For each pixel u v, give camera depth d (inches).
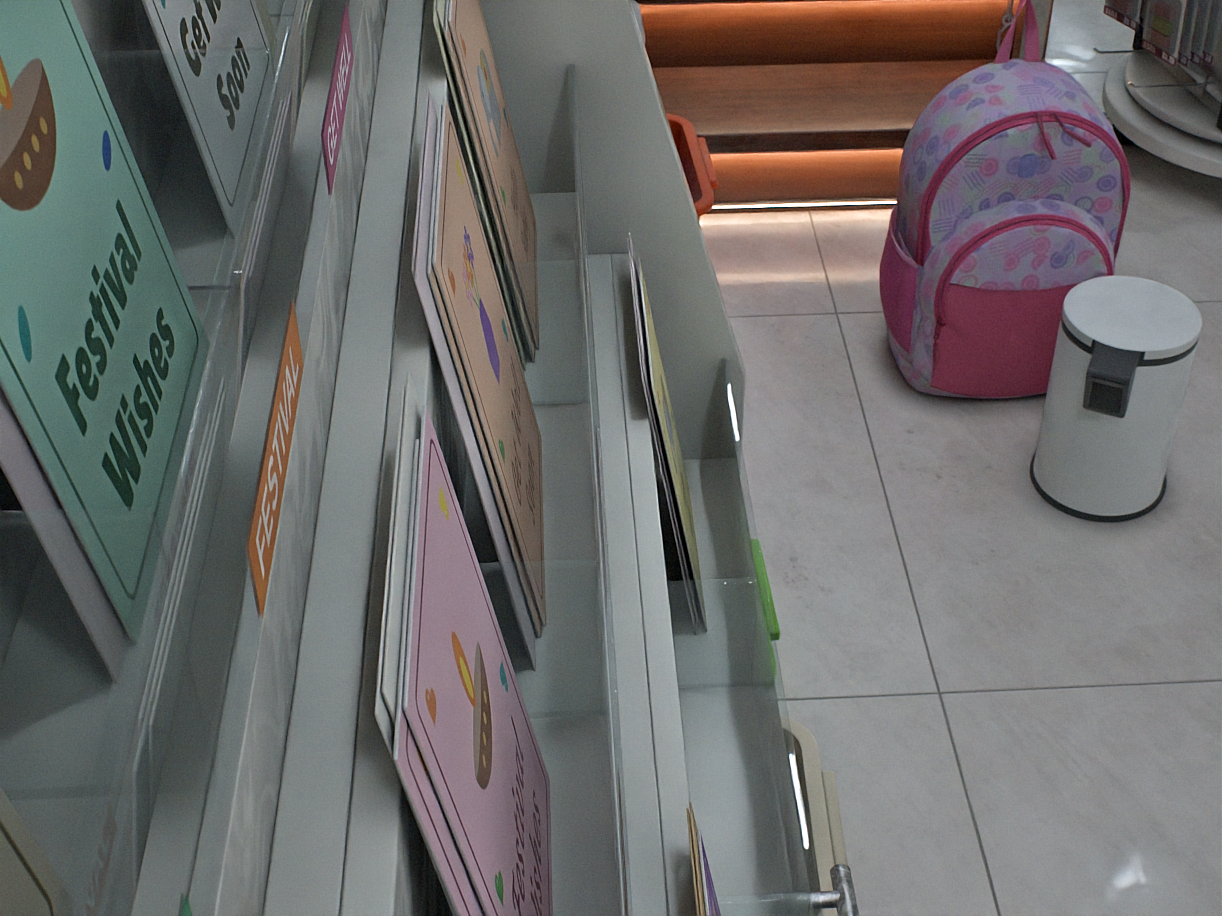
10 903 11.95
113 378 15.72
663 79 113.20
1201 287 105.42
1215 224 111.39
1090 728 76.66
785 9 112.56
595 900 22.09
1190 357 82.98
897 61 115.43
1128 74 116.28
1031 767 74.84
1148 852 71.22
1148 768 74.83
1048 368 94.31
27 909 12.19
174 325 17.73
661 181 36.50
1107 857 71.01
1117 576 84.61
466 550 20.40
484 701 19.79
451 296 22.71
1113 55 131.21
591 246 37.39
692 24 112.79
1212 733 76.46
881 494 89.53
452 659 18.36
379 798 15.84
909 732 76.42
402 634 16.57
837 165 110.50
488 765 19.33
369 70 26.55
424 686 16.74
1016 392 95.36
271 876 15.14
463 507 27.74
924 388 95.79
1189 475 90.90
